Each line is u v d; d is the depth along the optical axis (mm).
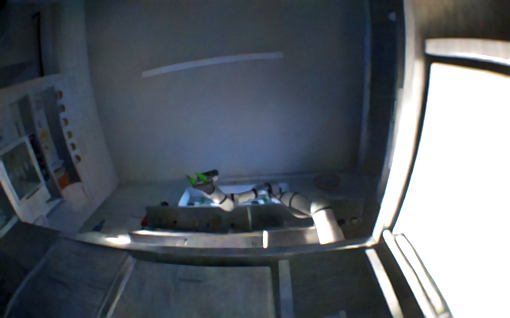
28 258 501
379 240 654
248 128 2197
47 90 1096
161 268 648
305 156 2358
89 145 1903
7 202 605
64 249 621
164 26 1647
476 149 271
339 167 2430
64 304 391
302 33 1744
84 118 1793
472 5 275
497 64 345
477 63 359
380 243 662
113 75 1832
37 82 1021
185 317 486
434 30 338
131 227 1710
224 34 1737
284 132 2224
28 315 252
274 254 665
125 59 1765
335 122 2173
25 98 834
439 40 304
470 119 278
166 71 1828
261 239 1313
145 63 1813
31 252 540
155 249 682
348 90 2008
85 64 1672
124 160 2339
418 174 478
